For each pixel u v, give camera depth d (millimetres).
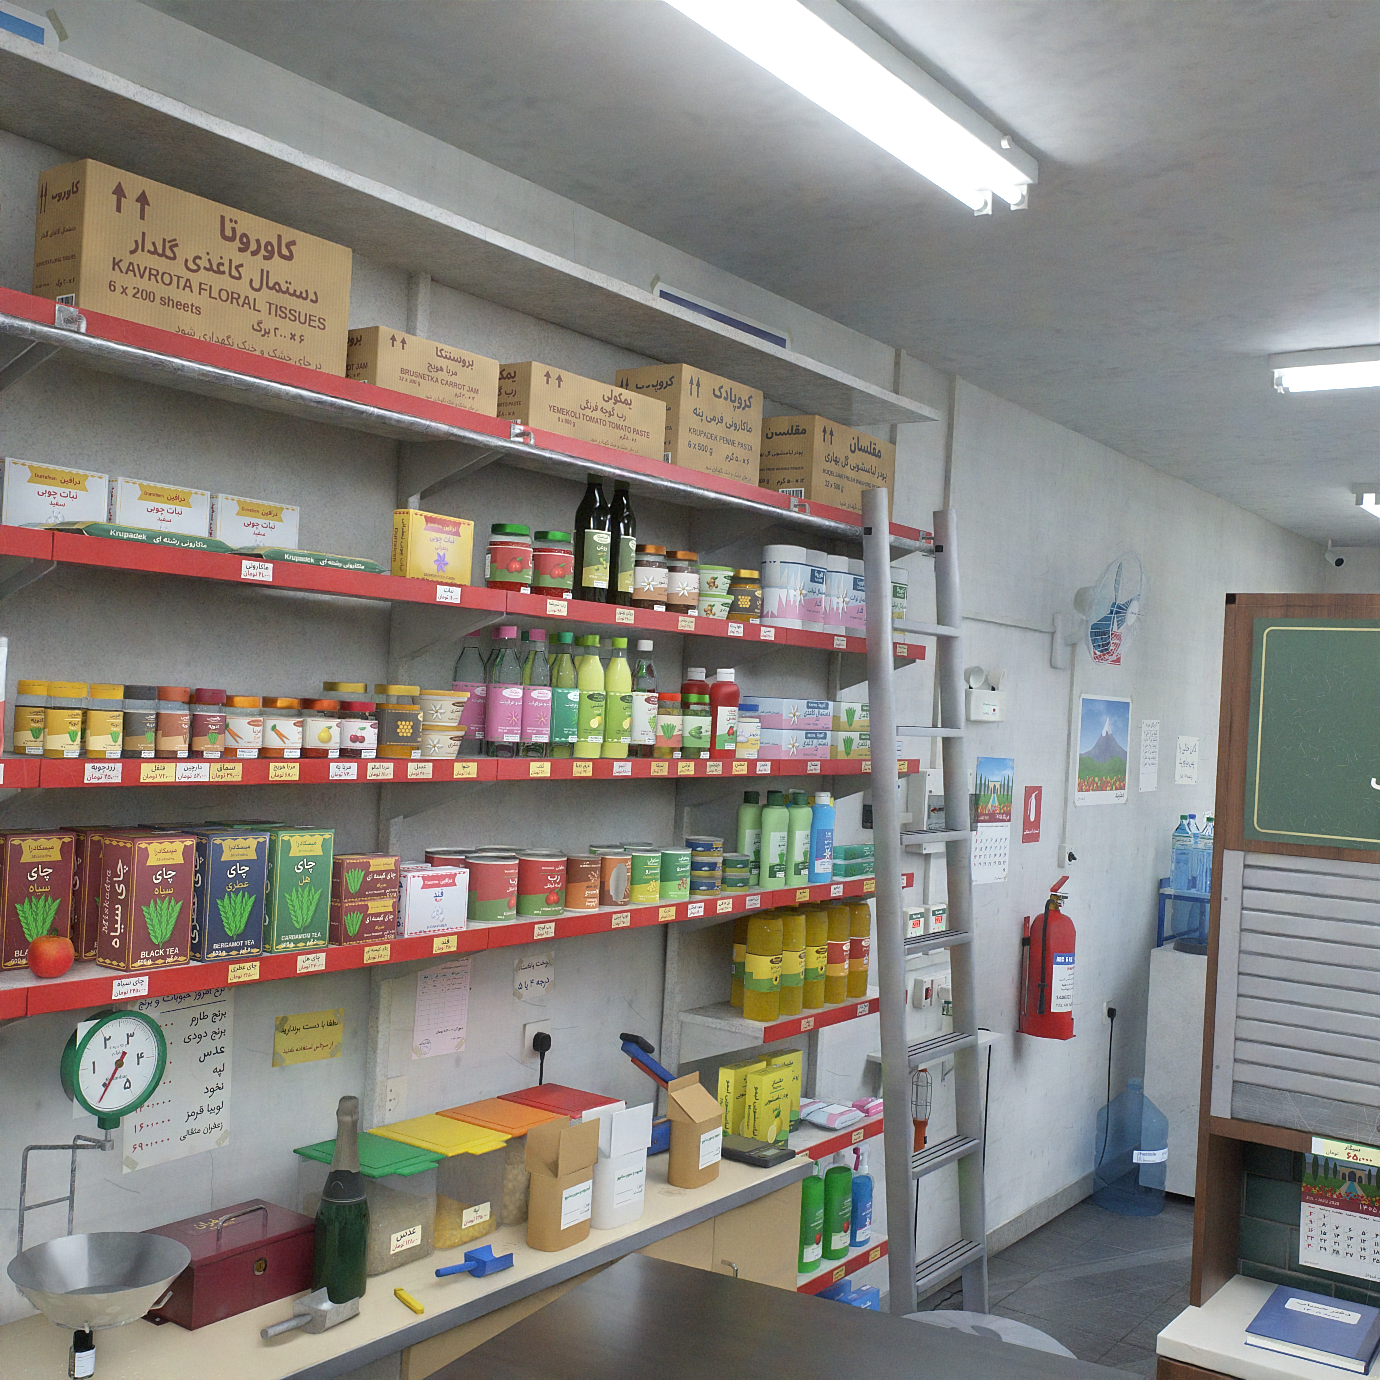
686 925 3642
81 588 2386
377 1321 2428
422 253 2779
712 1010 3705
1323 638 2461
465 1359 2276
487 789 3149
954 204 3210
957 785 3939
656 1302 2529
